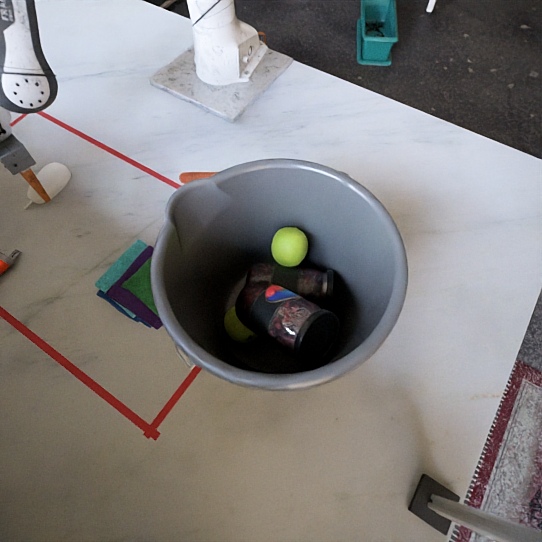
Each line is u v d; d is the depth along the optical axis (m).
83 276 0.747
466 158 0.865
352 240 0.595
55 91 0.600
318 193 0.582
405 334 0.680
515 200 0.809
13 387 0.651
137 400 0.638
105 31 1.116
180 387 0.646
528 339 1.509
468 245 0.761
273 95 0.974
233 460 0.594
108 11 1.163
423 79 2.230
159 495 0.574
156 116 0.948
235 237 0.655
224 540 0.546
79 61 1.055
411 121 0.922
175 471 0.588
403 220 0.792
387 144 0.889
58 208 0.824
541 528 1.221
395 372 0.650
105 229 0.797
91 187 0.849
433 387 0.637
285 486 0.576
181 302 0.517
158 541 0.547
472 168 0.852
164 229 0.505
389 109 0.943
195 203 0.558
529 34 2.405
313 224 0.642
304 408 0.627
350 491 0.571
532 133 2.017
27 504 0.572
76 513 0.565
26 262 0.764
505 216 0.791
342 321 0.672
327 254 0.677
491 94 2.161
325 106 0.952
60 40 1.100
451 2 2.583
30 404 0.638
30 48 0.538
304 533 0.548
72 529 0.556
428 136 0.899
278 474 0.583
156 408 0.631
